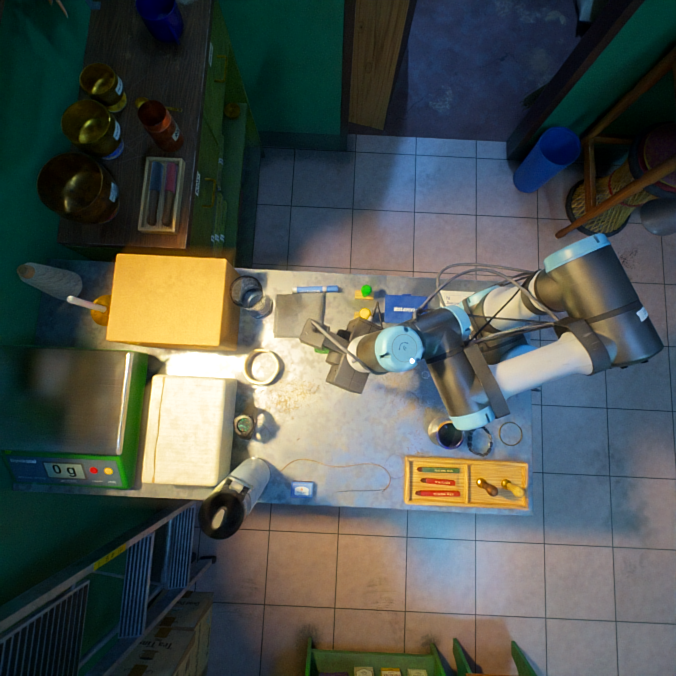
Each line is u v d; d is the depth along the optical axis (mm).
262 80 1368
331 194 1732
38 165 806
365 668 1412
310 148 1760
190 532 1309
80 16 909
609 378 1637
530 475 789
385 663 1423
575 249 408
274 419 799
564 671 1489
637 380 1636
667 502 1573
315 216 1718
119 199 879
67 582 793
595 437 1604
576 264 409
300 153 1756
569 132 1510
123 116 905
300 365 814
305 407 802
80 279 819
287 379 809
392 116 1784
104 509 1109
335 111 1508
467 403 443
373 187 1738
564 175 1754
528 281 509
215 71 1032
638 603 1523
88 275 835
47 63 816
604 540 1552
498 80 1813
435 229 1715
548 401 1622
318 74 1328
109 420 688
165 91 914
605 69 1250
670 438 1607
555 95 1375
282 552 1535
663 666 1494
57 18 838
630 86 1314
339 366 548
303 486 767
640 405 1623
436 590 1522
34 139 792
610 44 1159
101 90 885
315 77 1342
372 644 1495
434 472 771
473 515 1560
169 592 1260
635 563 1542
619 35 1129
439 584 1525
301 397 804
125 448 722
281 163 1749
